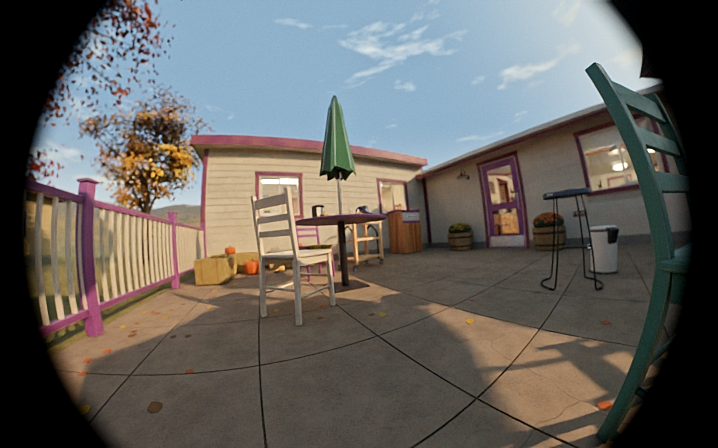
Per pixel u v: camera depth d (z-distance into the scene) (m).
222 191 3.701
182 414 0.369
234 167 3.834
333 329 1.105
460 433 0.346
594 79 0.224
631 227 1.702
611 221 2.007
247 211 3.919
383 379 0.634
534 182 3.281
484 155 4.286
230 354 0.779
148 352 0.639
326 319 1.262
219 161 3.688
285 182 5.862
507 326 0.844
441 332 0.938
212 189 3.600
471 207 4.756
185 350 0.741
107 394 0.306
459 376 0.579
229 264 2.666
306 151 4.560
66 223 0.517
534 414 0.321
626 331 0.422
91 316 0.605
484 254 3.417
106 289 0.801
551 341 0.604
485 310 1.099
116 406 0.283
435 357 0.729
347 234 4.912
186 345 0.790
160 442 0.246
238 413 0.436
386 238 5.412
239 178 3.877
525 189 3.467
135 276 1.185
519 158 3.516
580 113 2.018
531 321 0.819
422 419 0.423
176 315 1.168
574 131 2.411
